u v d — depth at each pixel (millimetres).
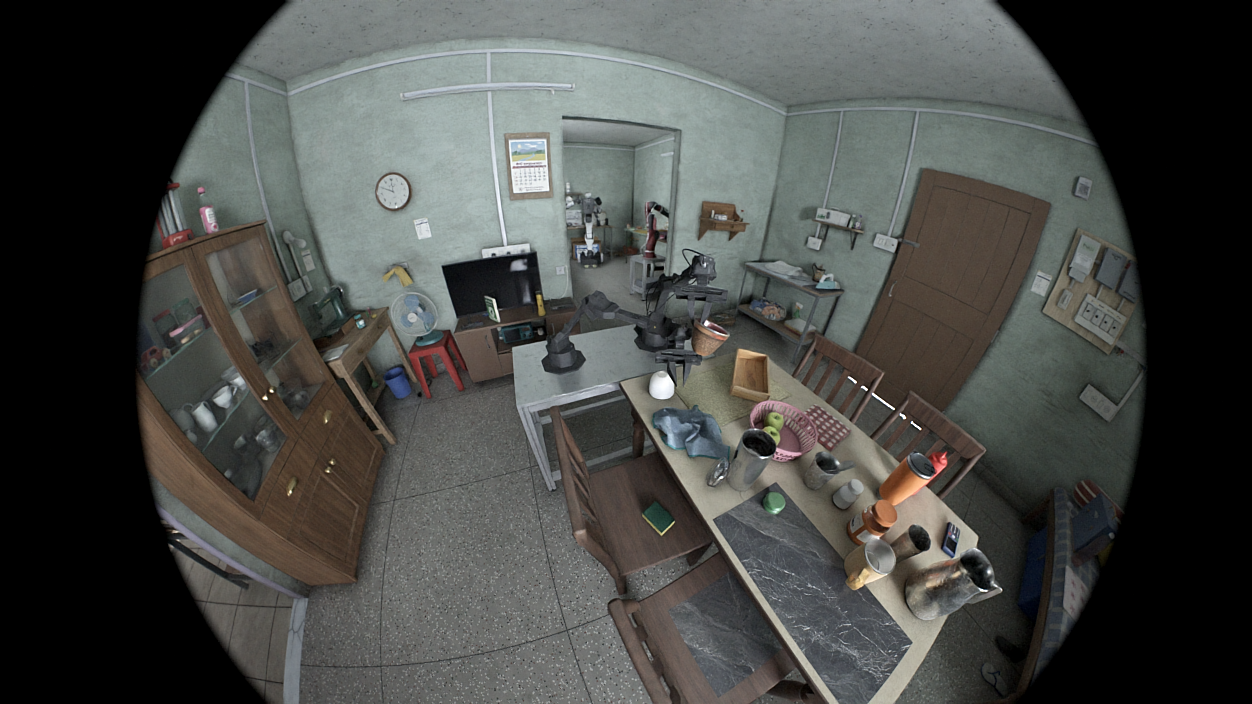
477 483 1356
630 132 4080
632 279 3856
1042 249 675
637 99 1661
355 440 1122
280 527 468
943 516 505
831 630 353
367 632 591
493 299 1789
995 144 716
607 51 1360
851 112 1569
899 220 1594
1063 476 604
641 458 1091
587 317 3256
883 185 1610
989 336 1130
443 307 1942
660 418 839
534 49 1181
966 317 1272
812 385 2240
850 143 1713
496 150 1512
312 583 625
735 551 524
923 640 271
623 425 1808
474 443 1592
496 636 753
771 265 2719
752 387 1007
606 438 1706
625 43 1302
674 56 1469
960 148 951
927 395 1649
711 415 883
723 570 720
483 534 1121
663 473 1033
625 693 631
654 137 4404
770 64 1362
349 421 1110
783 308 2843
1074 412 577
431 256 1699
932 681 409
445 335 1908
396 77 914
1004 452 1063
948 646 500
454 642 690
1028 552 633
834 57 1025
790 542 531
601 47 1327
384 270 1570
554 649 750
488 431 1688
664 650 531
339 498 859
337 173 1052
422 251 1648
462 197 1588
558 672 677
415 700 445
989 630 447
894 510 452
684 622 595
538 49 1191
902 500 536
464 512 1200
